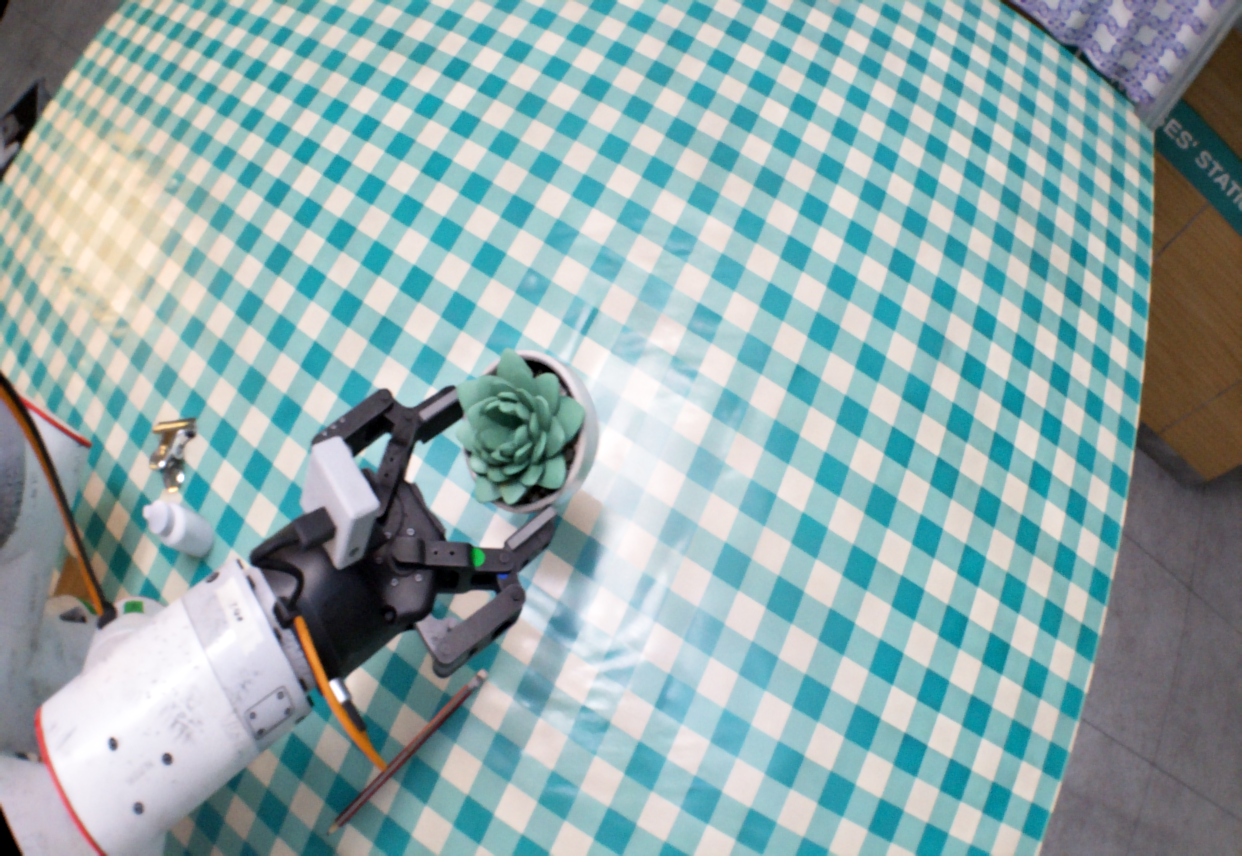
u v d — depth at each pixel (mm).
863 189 662
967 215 663
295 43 692
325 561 299
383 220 623
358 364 580
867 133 684
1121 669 1394
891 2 754
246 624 267
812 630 534
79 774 199
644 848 479
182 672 244
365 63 683
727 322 609
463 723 499
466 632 335
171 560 516
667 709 512
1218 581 1468
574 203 637
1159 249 1107
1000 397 604
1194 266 1065
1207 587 1462
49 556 369
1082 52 937
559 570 539
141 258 602
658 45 703
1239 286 1004
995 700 521
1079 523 571
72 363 563
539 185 641
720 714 512
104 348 570
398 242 617
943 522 565
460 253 616
